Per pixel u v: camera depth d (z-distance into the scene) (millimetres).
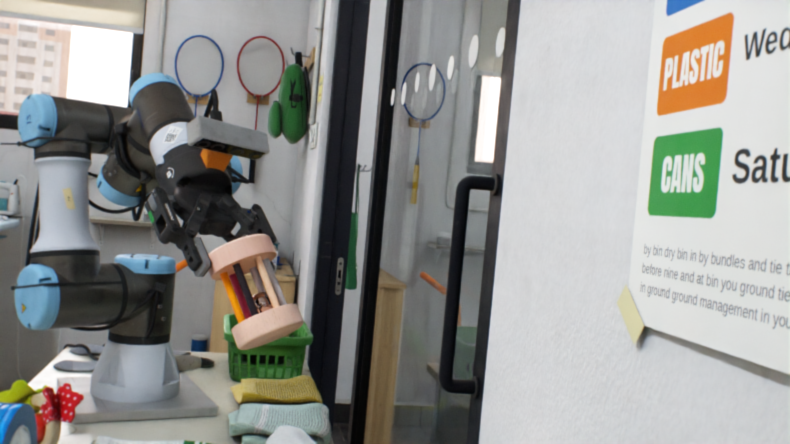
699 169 408
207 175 873
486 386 730
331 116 2627
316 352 2660
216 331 2946
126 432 1071
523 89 697
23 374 3572
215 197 885
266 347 1383
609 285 506
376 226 1674
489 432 711
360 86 2640
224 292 2944
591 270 534
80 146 1119
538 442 599
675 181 430
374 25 3793
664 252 435
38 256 1084
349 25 2622
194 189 872
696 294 401
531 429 615
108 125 1155
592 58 560
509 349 678
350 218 2658
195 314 3704
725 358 382
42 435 950
